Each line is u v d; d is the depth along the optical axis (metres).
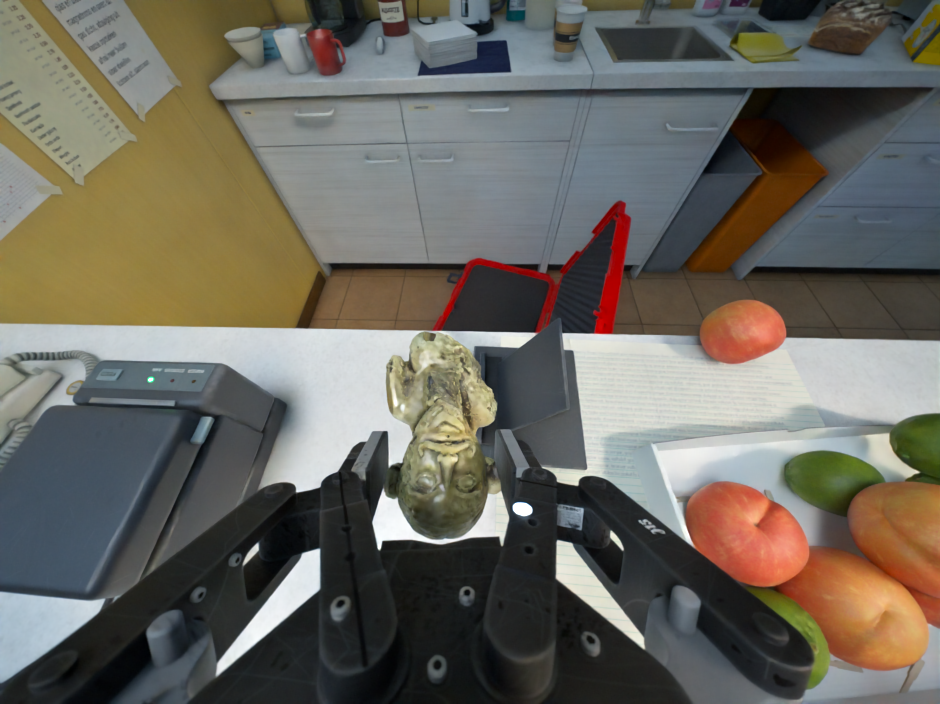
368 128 1.096
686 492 0.332
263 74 1.013
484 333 0.451
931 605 0.242
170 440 0.249
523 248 1.534
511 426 0.337
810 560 0.256
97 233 0.711
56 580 0.201
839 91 1.170
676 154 1.121
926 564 0.212
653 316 1.545
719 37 1.039
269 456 0.365
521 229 1.437
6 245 0.571
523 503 0.083
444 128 1.085
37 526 0.218
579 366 0.417
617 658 0.052
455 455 0.123
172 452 0.248
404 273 1.762
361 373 0.425
